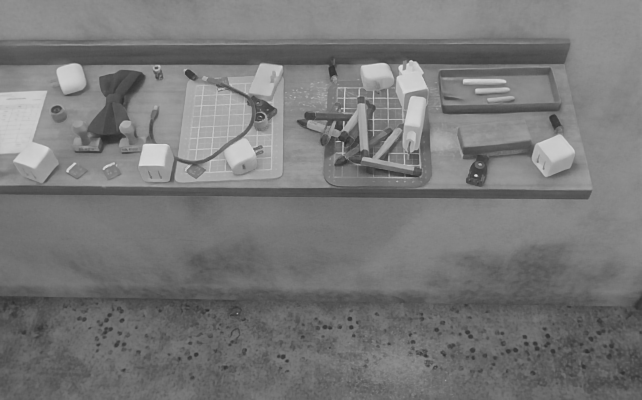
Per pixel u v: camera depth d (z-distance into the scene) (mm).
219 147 1188
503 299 2025
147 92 1278
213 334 2028
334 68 1281
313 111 1148
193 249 1872
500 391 1896
